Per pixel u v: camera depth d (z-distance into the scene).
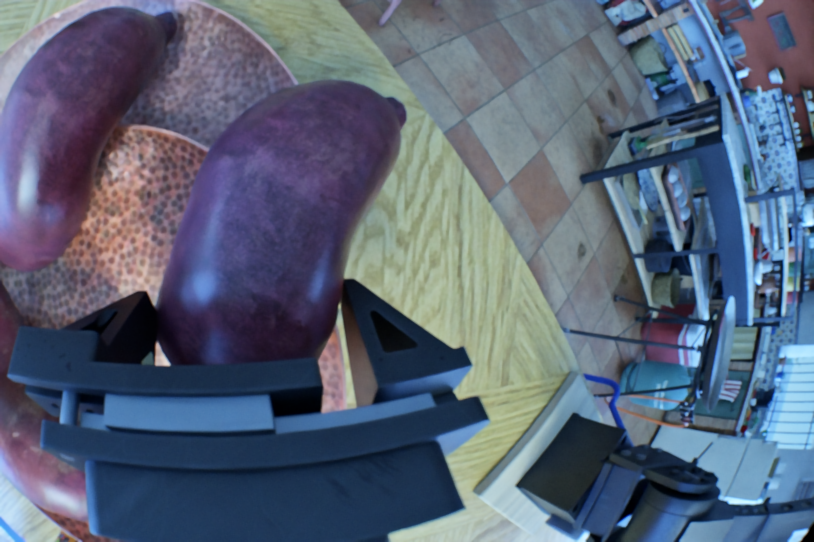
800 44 0.762
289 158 0.103
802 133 1.183
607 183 1.527
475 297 0.243
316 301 0.106
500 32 1.557
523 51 1.606
